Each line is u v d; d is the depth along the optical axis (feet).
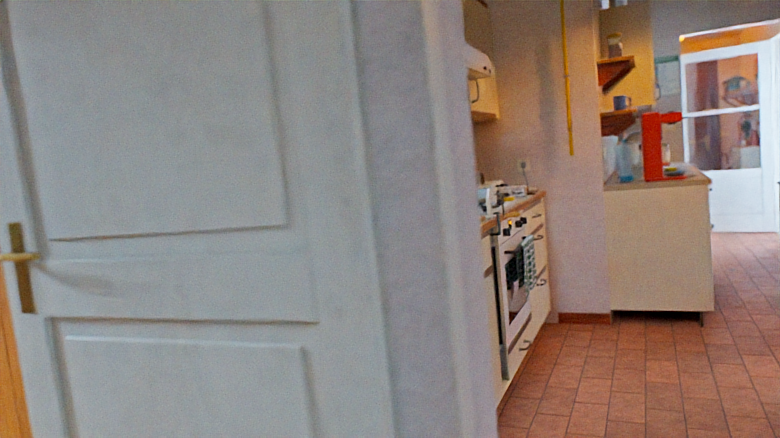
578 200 11.877
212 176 3.286
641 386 8.844
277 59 3.038
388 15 2.887
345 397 3.122
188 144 3.322
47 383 4.082
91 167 3.647
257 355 3.338
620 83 13.021
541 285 10.998
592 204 11.772
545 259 12.039
